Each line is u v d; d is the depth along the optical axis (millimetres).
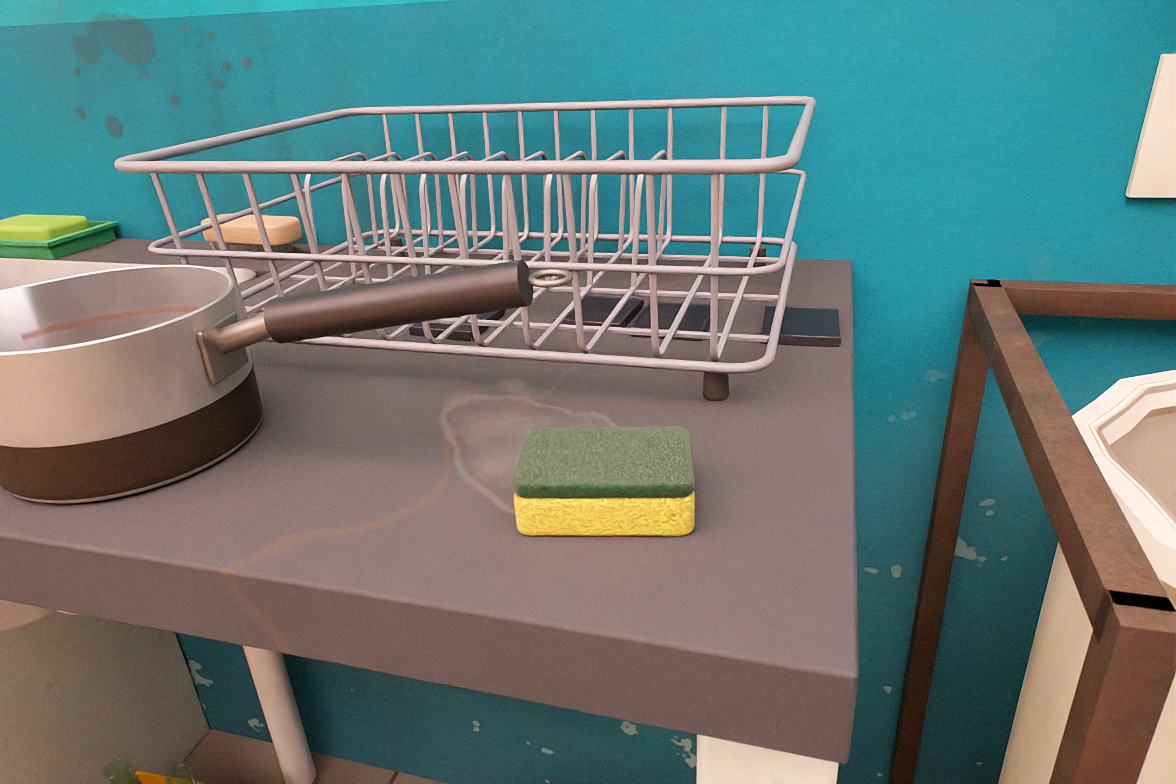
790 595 277
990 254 597
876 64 564
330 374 474
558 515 309
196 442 367
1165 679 274
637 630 265
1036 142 557
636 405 415
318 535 325
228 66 709
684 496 301
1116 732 289
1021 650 738
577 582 289
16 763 894
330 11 660
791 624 264
